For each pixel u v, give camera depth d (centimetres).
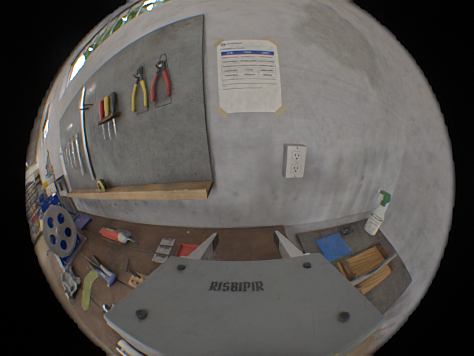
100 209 62.8
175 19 18.0
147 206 58.7
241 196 55.1
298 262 8.4
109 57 19.3
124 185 49.8
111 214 63.8
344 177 50.7
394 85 21.3
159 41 22.2
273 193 54.4
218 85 36.1
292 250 12.6
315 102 37.5
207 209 58.3
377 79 25.0
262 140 44.9
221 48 29.0
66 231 25.7
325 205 57.7
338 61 27.0
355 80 29.6
